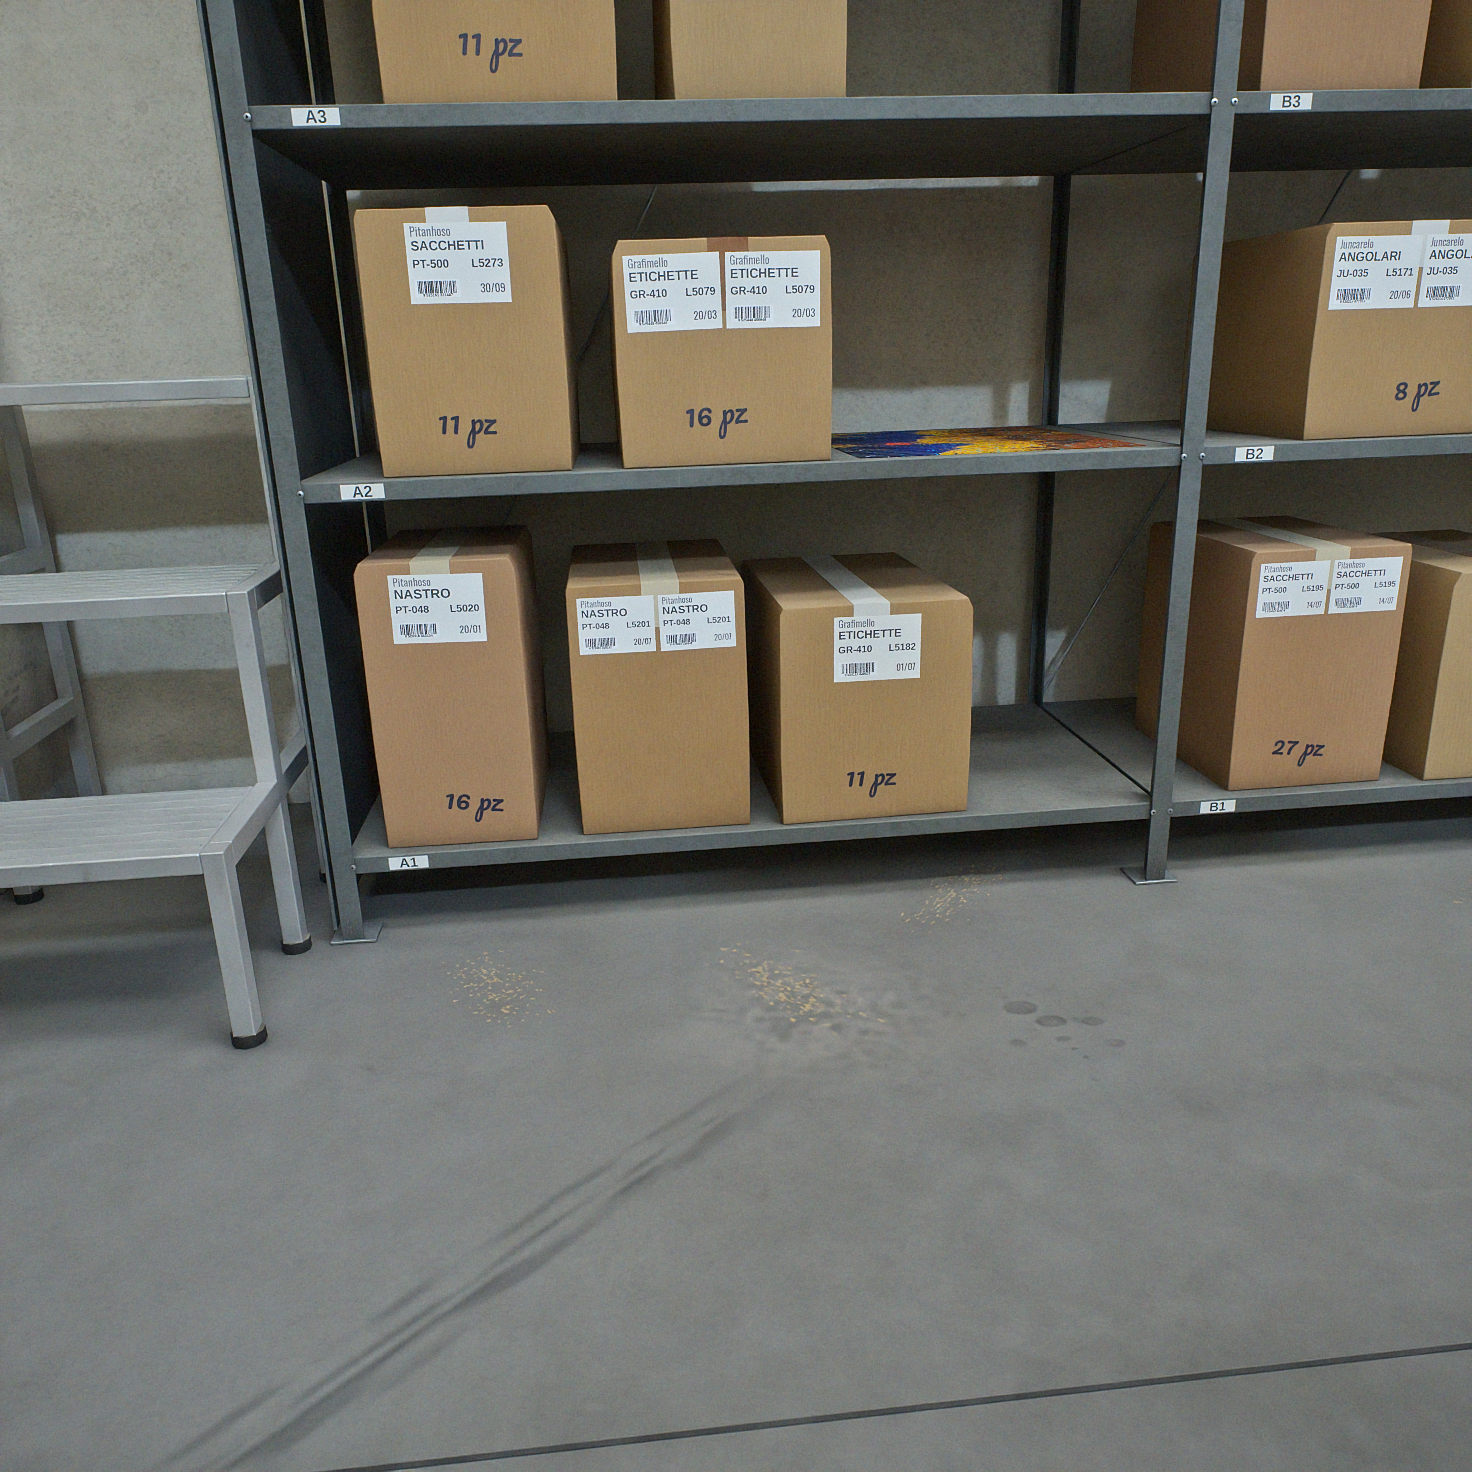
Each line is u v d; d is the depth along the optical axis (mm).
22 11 1672
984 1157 1110
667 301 1374
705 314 1383
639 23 1754
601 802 1564
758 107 1310
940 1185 1075
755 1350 904
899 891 1656
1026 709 2052
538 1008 1389
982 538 2045
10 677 1794
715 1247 1009
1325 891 1614
